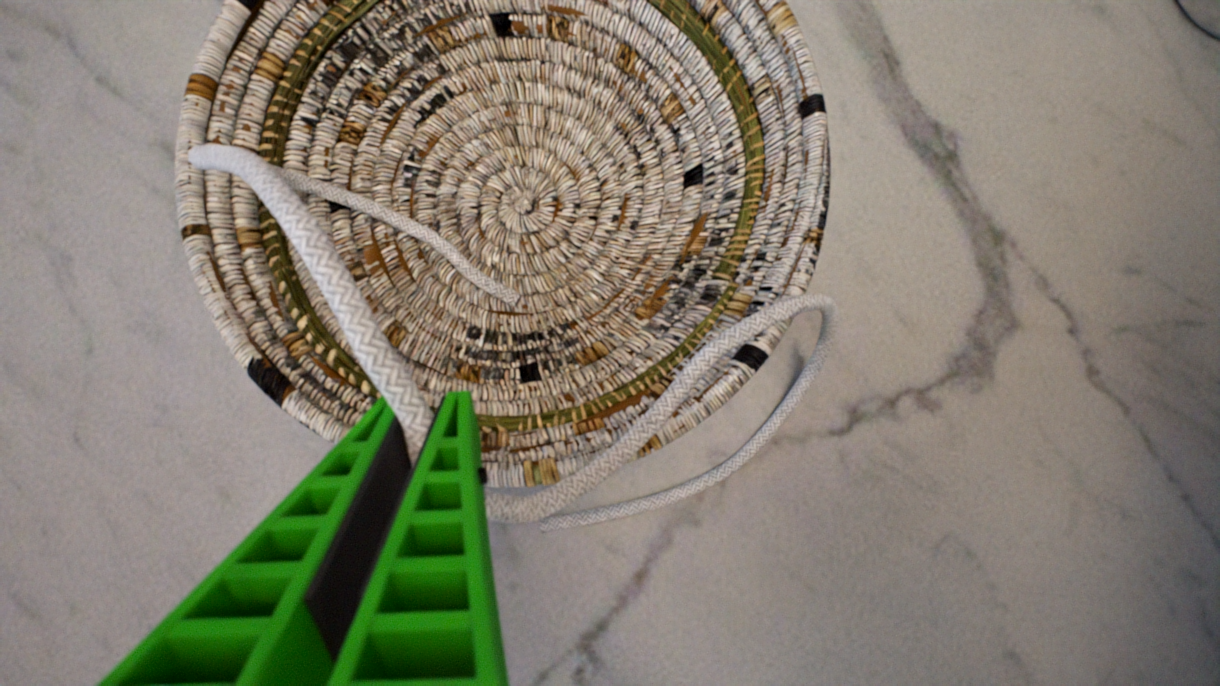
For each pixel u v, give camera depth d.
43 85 0.262
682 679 0.240
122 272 0.254
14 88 0.262
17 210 0.256
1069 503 0.249
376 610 0.073
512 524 0.245
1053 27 0.272
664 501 0.242
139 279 0.254
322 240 0.105
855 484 0.249
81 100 0.262
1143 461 0.251
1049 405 0.253
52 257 0.254
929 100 0.267
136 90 0.263
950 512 0.248
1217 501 0.250
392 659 0.073
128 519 0.243
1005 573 0.246
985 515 0.248
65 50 0.264
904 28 0.271
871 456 0.250
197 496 0.245
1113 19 0.273
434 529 0.086
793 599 0.243
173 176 0.259
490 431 0.202
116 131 0.261
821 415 0.252
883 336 0.256
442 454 0.100
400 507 0.088
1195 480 0.251
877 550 0.246
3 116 0.261
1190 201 0.264
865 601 0.244
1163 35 0.272
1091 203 0.263
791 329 0.255
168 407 0.248
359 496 0.092
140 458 0.246
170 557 0.242
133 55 0.264
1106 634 0.244
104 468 0.245
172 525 0.243
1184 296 0.259
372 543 0.095
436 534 0.086
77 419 0.247
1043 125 0.267
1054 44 0.271
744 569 0.244
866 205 0.262
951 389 0.254
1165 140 0.267
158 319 0.252
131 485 0.245
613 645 0.241
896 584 0.245
